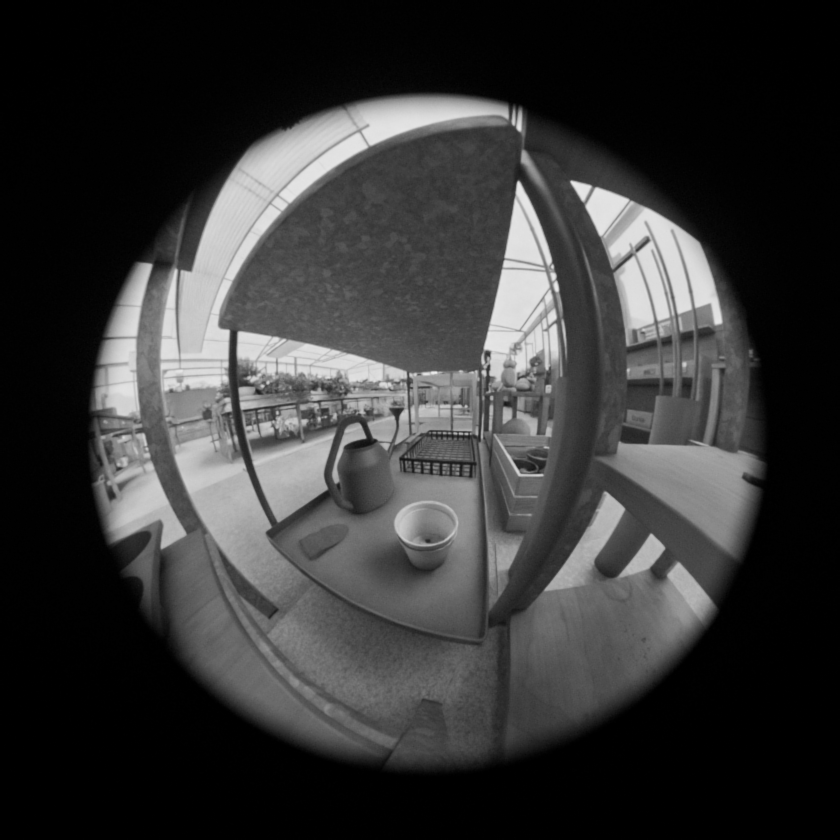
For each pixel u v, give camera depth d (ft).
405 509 0.921
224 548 0.783
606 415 0.286
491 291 0.625
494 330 15.771
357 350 1.576
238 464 3.072
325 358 24.665
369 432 1.490
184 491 0.250
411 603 0.565
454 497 1.529
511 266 6.271
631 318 2.446
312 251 0.278
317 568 0.687
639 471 0.183
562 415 0.633
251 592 0.425
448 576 0.724
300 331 0.849
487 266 0.446
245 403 3.071
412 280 0.564
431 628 0.436
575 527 0.377
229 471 2.567
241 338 9.404
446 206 0.194
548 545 0.254
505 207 0.168
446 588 0.649
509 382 2.863
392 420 10.806
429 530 1.000
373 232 0.272
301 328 0.813
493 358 26.004
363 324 0.983
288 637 0.378
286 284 0.382
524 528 1.464
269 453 4.201
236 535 1.029
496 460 2.548
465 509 1.336
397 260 0.424
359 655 0.426
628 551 0.532
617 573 0.562
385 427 8.327
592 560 0.844
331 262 0.361
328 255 0.322
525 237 3.835
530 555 0.290
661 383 0.422
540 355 10.414
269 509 0.840
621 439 3.756
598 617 0.297
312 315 0.702
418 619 0.481
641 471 0.180
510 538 1.438
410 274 0.519
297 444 5.347
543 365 10.123
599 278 0.186
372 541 0.984
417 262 0.445
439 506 0.963
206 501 1.298
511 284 8.036
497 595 0.860
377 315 0.882
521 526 1.468
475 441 3.463
